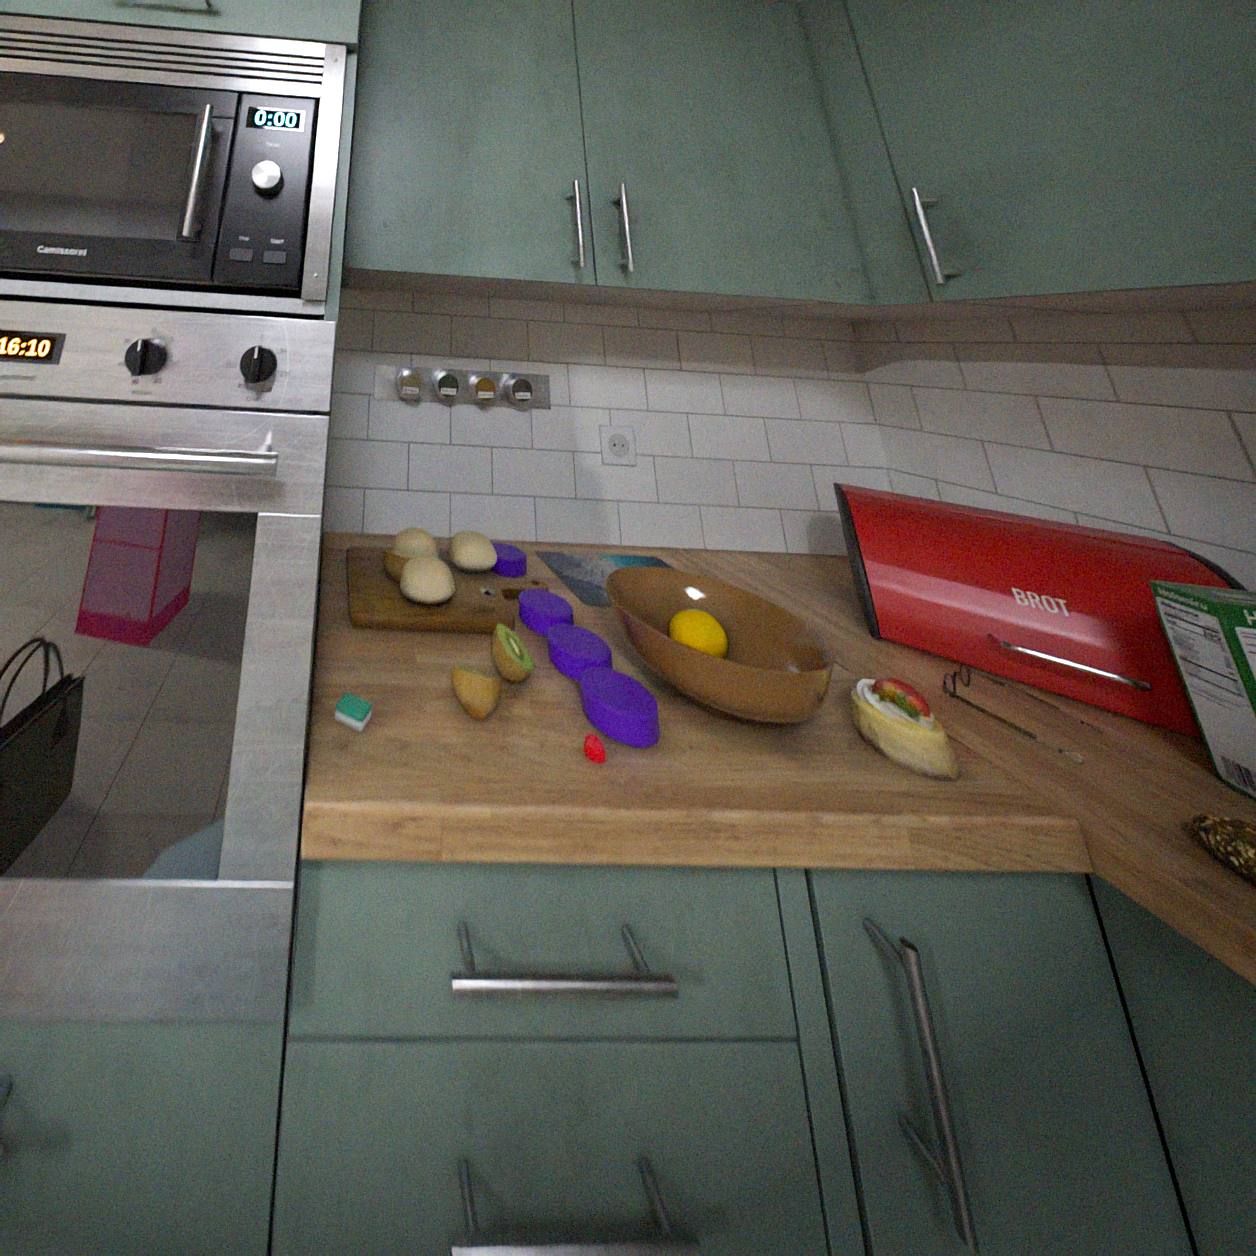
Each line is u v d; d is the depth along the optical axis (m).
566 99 0.966
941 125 0.805
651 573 0.733
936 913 0.448
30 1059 0.386
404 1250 0.369
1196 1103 0.399
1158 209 0.584
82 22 0.677
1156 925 0.424
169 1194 0.370
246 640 0.458
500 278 0.849
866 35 0.935
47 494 0.483
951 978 0.435
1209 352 0.713
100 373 0.519
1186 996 0.407
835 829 0.432
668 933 0.432
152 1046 0.392
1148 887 0.408
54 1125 0.377
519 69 0.981
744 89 1.001
